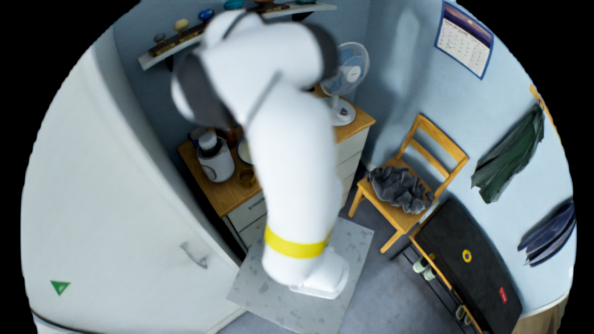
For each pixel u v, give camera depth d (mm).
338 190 498
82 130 184
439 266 1212
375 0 740
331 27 892
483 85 674
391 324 1536
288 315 753
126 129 221
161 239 497
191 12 465
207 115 232
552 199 574
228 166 825
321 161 270
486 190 975
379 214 1850
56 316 308
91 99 162
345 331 1530
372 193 1402
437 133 1123
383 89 1293
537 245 724
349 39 1029
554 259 651
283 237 407
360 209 1866
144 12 304
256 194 899
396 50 976
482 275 1101
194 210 570
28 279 161
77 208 258
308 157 255
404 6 647
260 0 501
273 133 232
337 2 732
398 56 1001
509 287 1057
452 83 844
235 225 968
